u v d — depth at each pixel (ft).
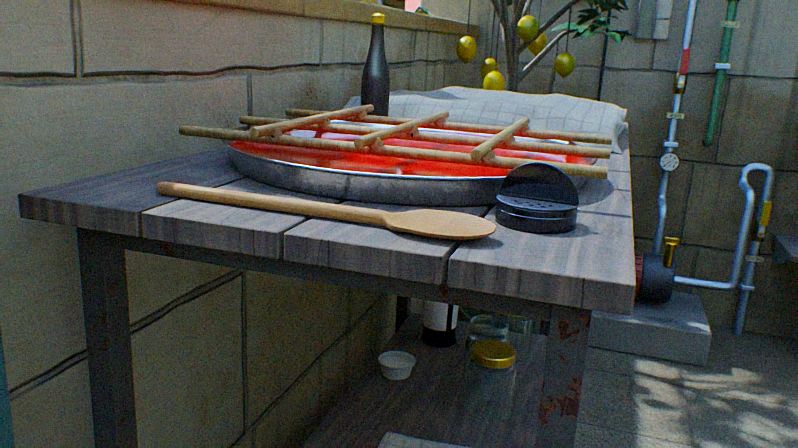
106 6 2.126
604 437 5.101
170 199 1.829
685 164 7.049
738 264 6.466
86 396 2.267
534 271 1.401
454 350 4.671
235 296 3.129
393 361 4.279
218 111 2.799
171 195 1.849
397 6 5.011
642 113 7.062
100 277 1.941
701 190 7.061
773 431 5.305
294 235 1.565
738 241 6.437
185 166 2.285
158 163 2.312
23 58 1.857
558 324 1.534
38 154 1.947
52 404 2.125
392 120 2.882
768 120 6.704
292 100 3.423
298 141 2.175
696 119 6.911
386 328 5.550
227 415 3.202
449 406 3.943
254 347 3.375
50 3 1.919
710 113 6.682
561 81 7.243
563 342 1.541
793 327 7.101
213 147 2.798
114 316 1.996
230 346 3.145
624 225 1.798
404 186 1.845
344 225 1.658
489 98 3.775
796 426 5.396
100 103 2.155
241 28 2.885
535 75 7.314
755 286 7.122
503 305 1.573
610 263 1.466
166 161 2.355
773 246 6.971
